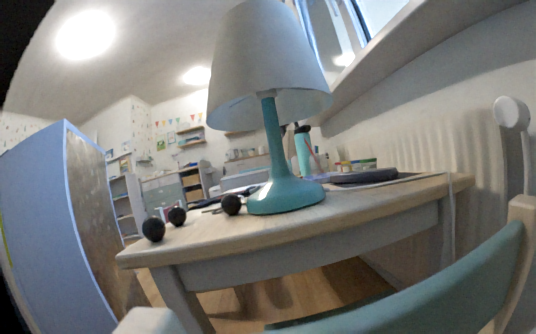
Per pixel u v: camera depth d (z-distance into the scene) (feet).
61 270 0.585
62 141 0.649
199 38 5.575
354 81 1.833
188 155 10.826
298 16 3.702
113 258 1.484
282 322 1.073
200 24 4.756
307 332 0.195
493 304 0.266
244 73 0.627
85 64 2.779
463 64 0.869
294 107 1.211
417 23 0.777
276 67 0.638
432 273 1.053
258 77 0.625
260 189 0.935
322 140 4.394
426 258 1.494
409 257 1.780
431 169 1.323
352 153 2.655
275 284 3.115
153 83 7.299
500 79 0.643
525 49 0.358
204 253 0.590
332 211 0.709
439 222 0.966
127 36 3.262
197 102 10.542
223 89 0.654
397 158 1.724
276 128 0.931
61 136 0.632
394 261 2.045
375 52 1.214
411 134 1.430
